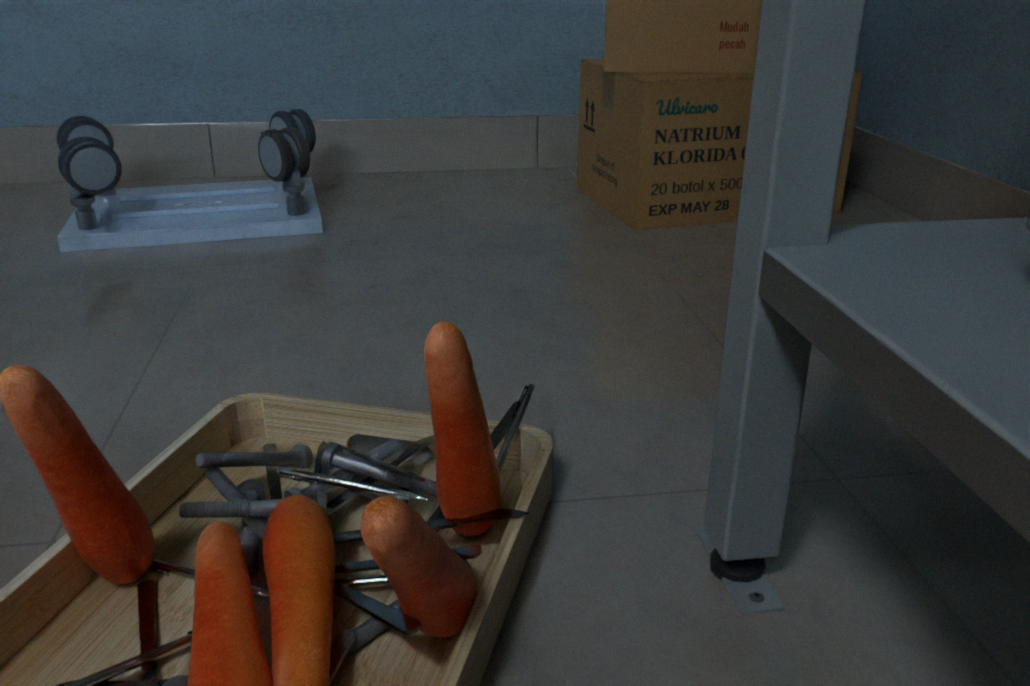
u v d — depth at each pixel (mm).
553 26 1598
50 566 549
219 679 448
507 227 1338
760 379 524
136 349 931
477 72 1612
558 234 1307
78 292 1083
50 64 1505
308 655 468
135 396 835
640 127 1266
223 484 640
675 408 817
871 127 1522
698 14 1268
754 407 532
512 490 683
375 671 513
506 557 548
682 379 871
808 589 588
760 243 491
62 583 561
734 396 542
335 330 979
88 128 1350
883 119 1484
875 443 761
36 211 1409
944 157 1327
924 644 542
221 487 638
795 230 488
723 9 1262
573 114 1667
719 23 1270
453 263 1186
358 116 1613
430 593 453
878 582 594
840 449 751
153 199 1391
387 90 1602
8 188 1540
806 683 513
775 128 464
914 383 354
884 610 569
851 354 402
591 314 1024
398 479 650
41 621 546
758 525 569
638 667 524
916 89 1388
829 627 555
